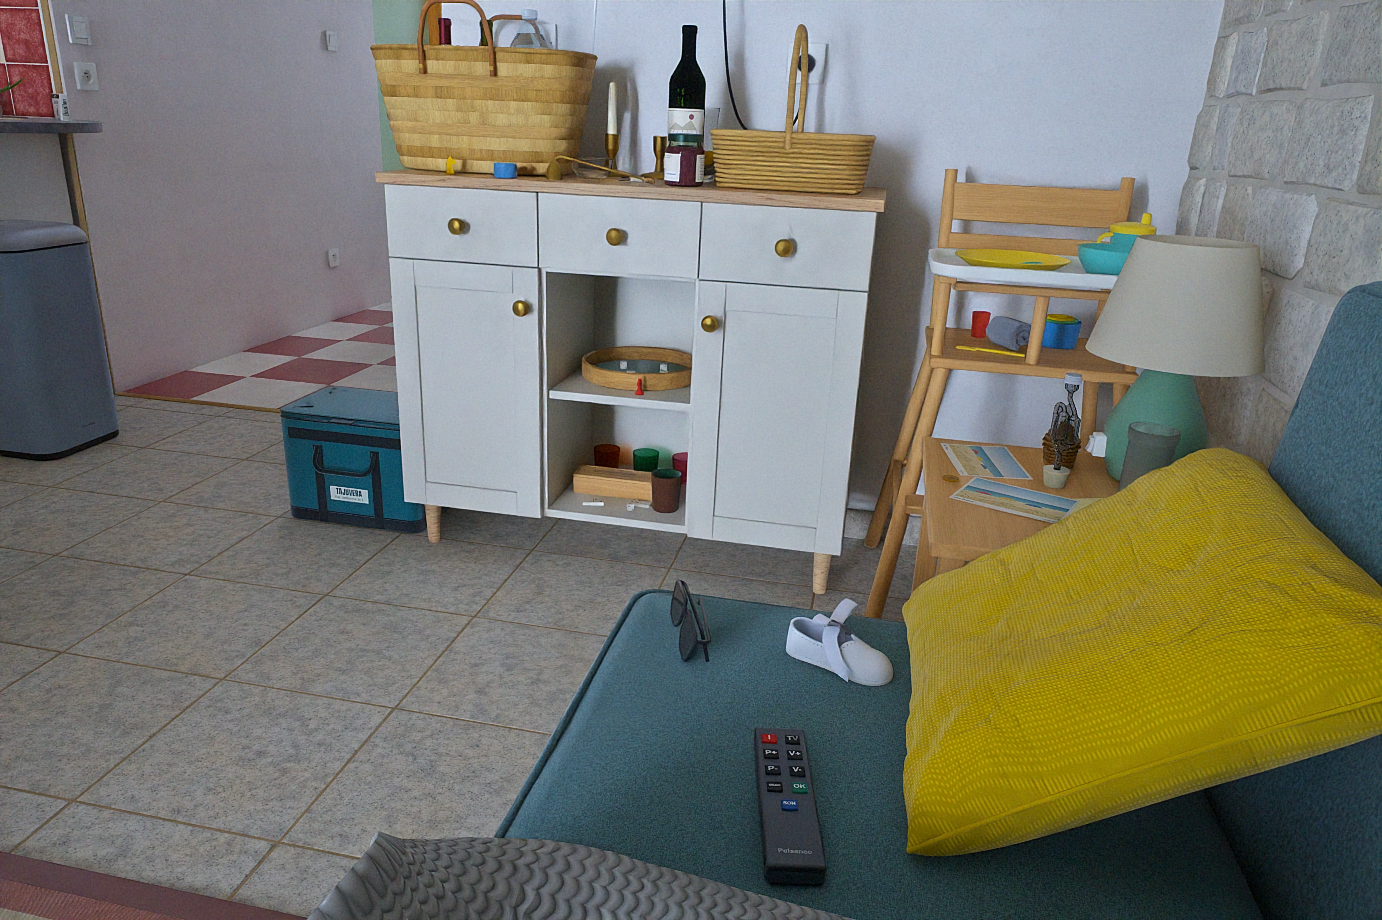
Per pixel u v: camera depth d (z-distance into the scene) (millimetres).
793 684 991
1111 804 712
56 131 2645
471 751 1542
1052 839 786
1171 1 1901
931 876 739
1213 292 1233
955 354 1812
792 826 757
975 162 2072
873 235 1789
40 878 1250
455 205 1942
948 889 728
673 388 2104
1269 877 794
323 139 4358
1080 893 729
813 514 2002
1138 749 692
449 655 1811
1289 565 721
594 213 1887
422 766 1502
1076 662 746
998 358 1794
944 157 2082
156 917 1198
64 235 2635
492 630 1905
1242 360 1249
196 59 3524
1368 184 1208
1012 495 1323
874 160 2114
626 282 2292
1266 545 751
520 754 1540
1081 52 1963
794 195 1786
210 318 3748
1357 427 815
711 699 958
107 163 3176
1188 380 1333
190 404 3239
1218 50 1859
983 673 791
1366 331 833
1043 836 789
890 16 2015
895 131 2086
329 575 2100
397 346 2073
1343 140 1299
